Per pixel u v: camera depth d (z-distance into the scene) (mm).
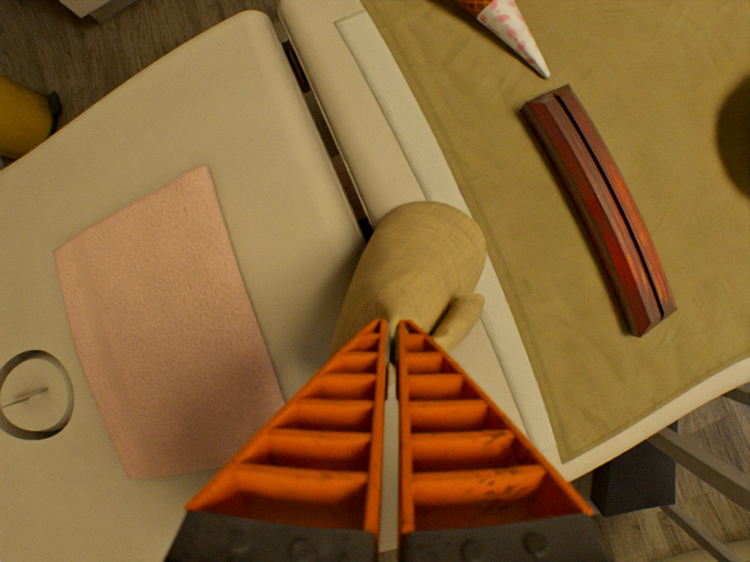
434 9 361
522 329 352
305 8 374
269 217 375
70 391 406
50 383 405
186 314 372
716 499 981
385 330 143
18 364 434
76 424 399
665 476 768
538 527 59
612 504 780
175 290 374
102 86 1183
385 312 163
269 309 375
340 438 89
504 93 355
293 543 59
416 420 102
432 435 89
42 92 1212
